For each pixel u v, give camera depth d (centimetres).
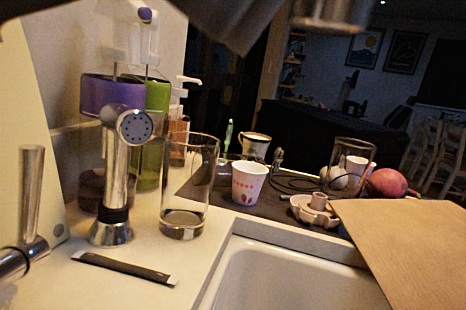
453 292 42.5
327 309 47.4
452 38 602.2
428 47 611.7
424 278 43.3
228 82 232.5
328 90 663.3
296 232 47.1
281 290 48.3
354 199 52.7
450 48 617.6
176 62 73.7
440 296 42.3
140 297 29.7
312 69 660.3
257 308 49.9
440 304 41.9
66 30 39.9
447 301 42.0
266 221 48.3
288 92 473.1
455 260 44.7
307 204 52.6
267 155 288.6
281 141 270.4
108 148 34.2
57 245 34.7
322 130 229.7
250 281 49.0
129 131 31.6
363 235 46.6
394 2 523.7
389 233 47.1
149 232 40.2
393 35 616.4
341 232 49.0
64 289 29.4
